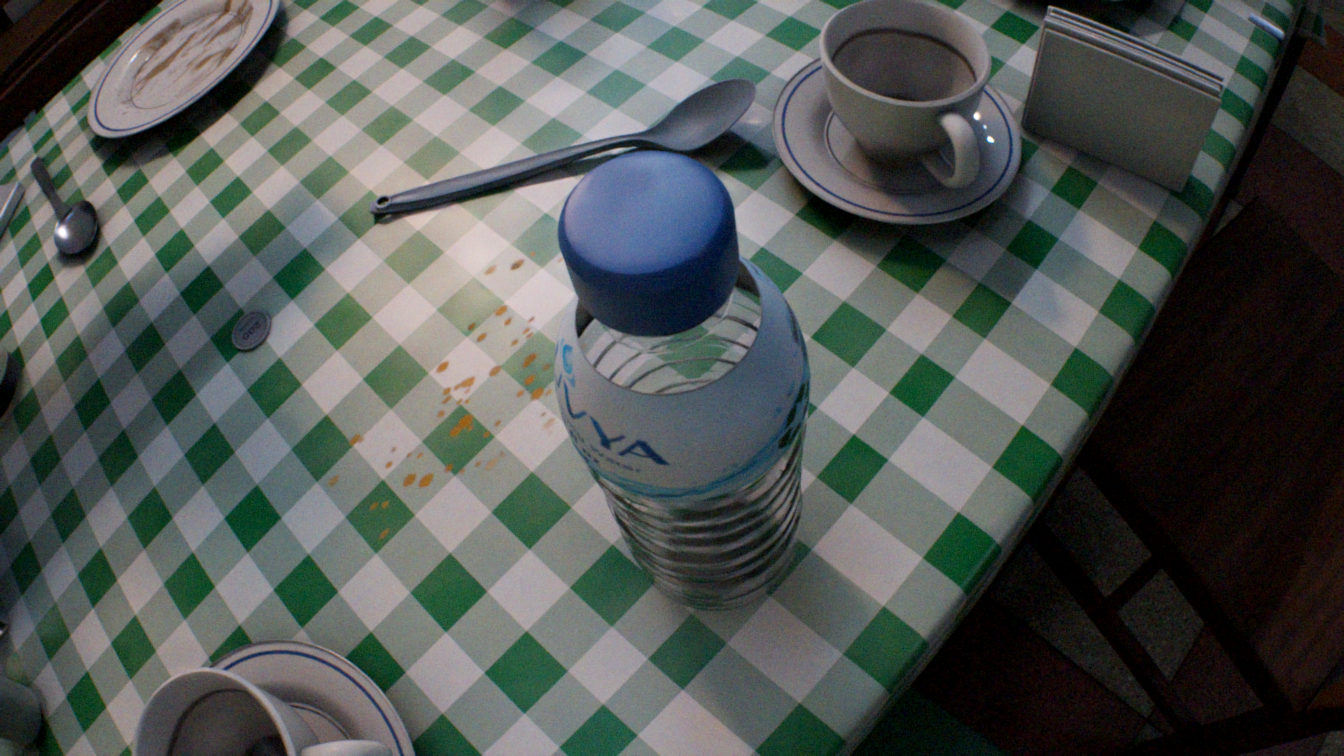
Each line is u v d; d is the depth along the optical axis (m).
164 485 0.383
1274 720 0.547
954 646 1.001
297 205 0.465
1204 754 0.686
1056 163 0.415
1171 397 0.654
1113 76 0.364
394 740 0.296
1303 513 0.580
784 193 0.422
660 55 0.486
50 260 0.486
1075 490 1.077
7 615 0.352
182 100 0.517
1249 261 0.709
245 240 0.458
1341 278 1.171
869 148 0.400
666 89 0.470
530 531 0.351
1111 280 0.376
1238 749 0.618
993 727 0.940
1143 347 0.681
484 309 0.409
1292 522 0.578
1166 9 0.474
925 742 0.552
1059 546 0.850
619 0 0.519
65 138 0.561
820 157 0.414
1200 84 0.337
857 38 0.403
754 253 0.406
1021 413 0.350
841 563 0.329
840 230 0.407
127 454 0.395
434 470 0.370
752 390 0.184
